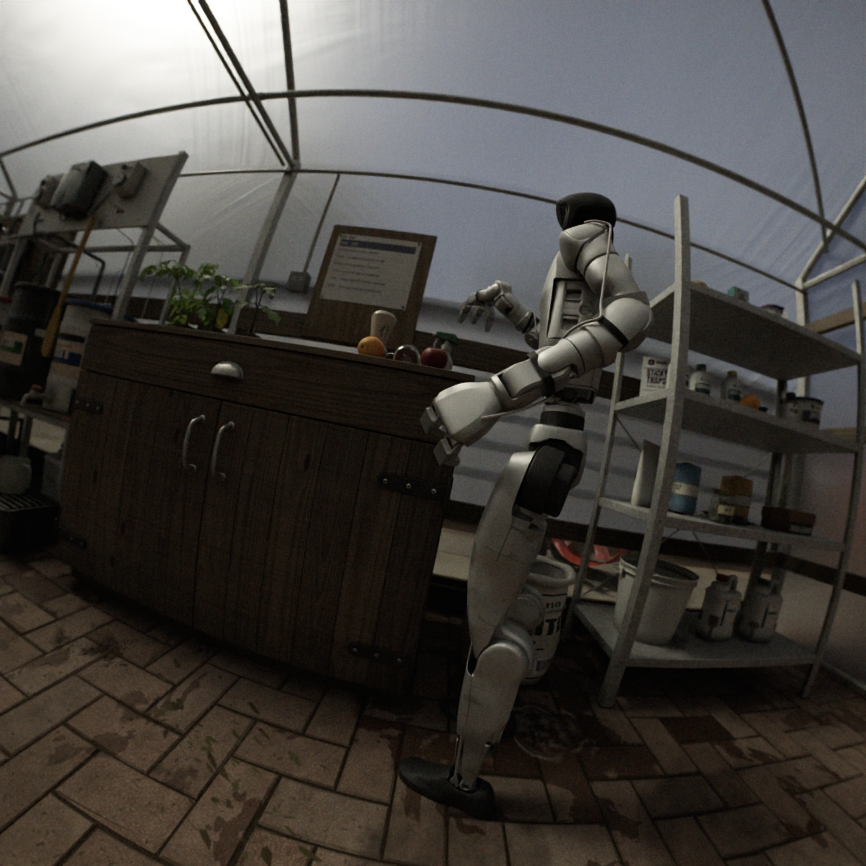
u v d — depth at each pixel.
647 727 0.721
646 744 0.658
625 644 0.819
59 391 0.958
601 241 0.466
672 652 0.856
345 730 0.615
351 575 0.713
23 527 0.764
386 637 0.703
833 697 0.760
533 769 0.578
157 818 0.300
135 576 0.722
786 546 1.291
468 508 1.323
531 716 0.760
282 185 1.438
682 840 0.382
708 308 0.934
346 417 0.731
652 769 0.571
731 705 0.797
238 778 0.425
